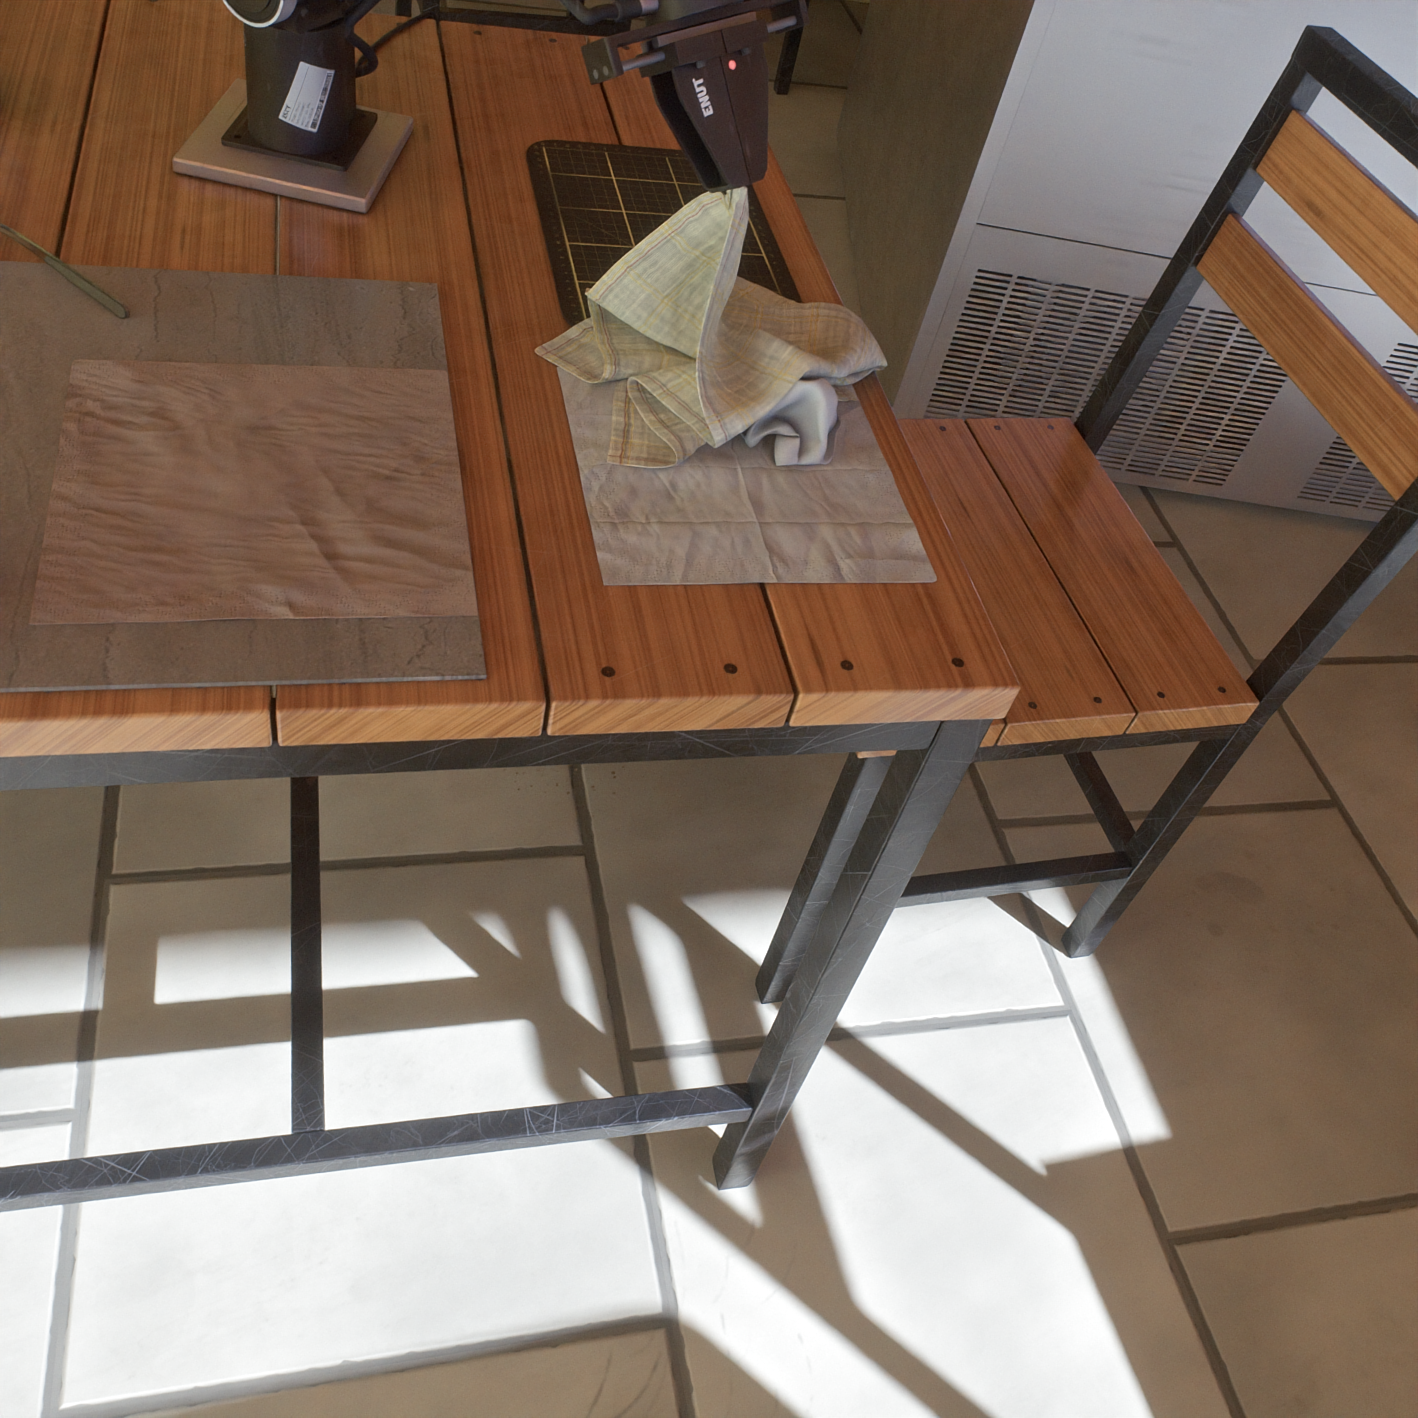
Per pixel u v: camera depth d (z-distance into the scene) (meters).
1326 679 1.938
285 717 0.648
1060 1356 1.224
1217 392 1.989
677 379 0.855
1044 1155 1.355
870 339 0.913
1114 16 1.594
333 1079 1.269
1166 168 1.733
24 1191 0.991
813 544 0.799
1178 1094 1.431
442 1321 1.146
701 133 0.767
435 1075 1.290
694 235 0.830
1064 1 1.581
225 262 0.881
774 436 0.864
